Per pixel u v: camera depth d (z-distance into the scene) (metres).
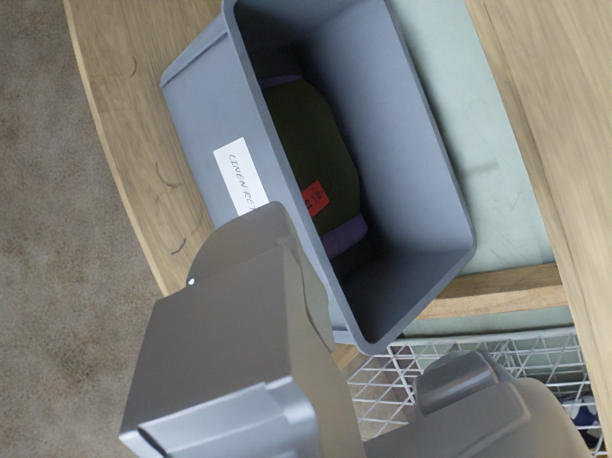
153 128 0.610
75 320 0.620
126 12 0.600
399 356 0.990
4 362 0.511
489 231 0.882
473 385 0.113
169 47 0.652
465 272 0.934
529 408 0.071
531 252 0.853
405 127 0.789
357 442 0.063
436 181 0.792
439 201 0.799
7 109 0.593
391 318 0.621
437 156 0.778
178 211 0.615
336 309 0.557
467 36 0.795
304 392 0.053
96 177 0.708
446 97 0.847
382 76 0.782
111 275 0.691
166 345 0.065
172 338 0.067
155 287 0.750
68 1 0.527
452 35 0.807
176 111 0.619
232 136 0.563
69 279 0.630
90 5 0.554
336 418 0.060
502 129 0.814
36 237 0.600
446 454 0.063
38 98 0.641
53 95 0.664
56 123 0.663
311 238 0.527
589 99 0.177
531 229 0.840
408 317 0.621
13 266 0.559
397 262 0.822
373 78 0.790
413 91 0.765
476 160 0.854
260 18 0.617
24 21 0.630
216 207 0.631
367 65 0.788
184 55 0.576
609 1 0.162
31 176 0.612
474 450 0.062
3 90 0.591
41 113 0.642
